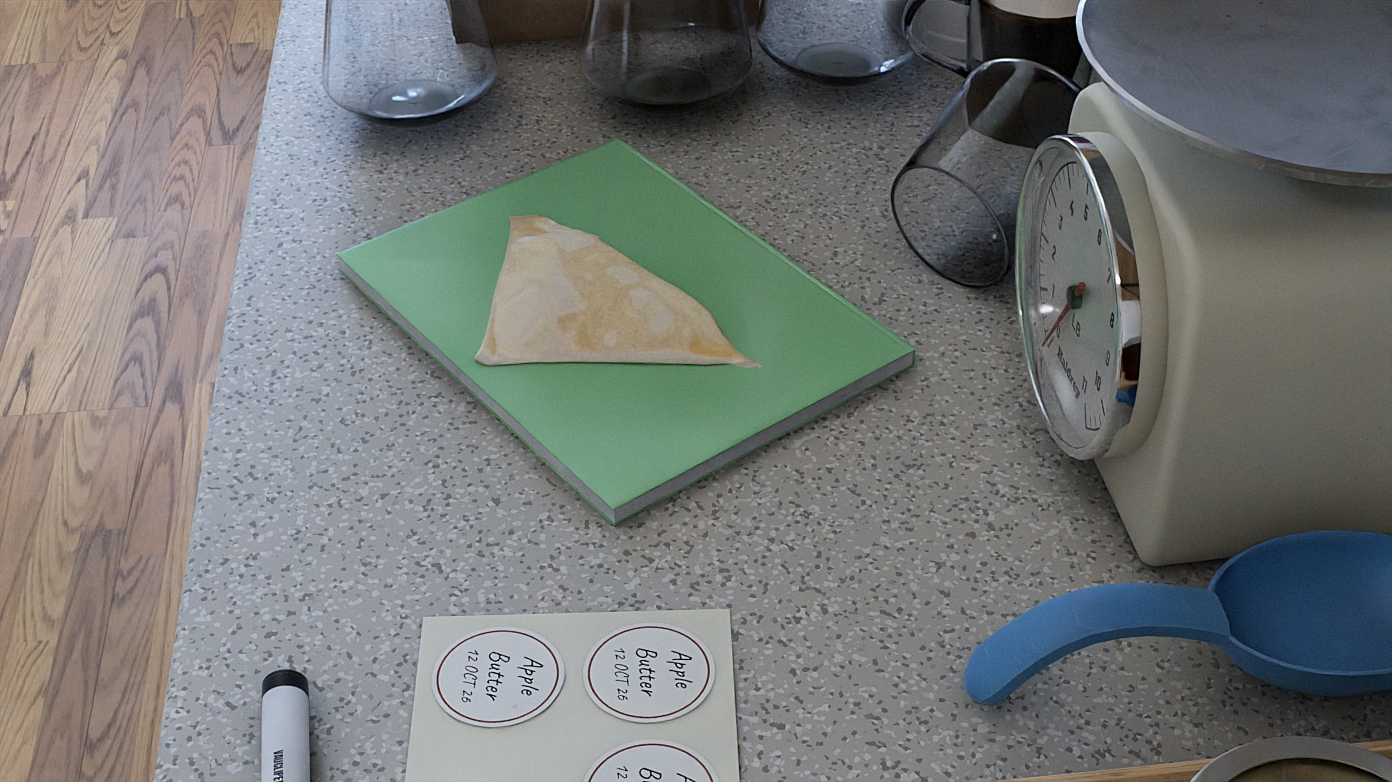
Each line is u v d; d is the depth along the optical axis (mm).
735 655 685
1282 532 720
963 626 700
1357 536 697
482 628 690
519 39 1033
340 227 889
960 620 703
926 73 1021
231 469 754
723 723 658
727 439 764
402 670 674
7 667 1847
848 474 764
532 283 820
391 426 778
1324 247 651
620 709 661
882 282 868
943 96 1002
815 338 818
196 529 727
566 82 1001
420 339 819
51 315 2299
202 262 2394
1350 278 653
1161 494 697
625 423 770
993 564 726
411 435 774
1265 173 676
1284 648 692
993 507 752
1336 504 716
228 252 2413
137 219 2466
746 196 920
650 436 764
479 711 658
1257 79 665
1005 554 731
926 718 665
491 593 705
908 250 889
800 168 941
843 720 663
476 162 937
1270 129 638
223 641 681
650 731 654
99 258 2395
